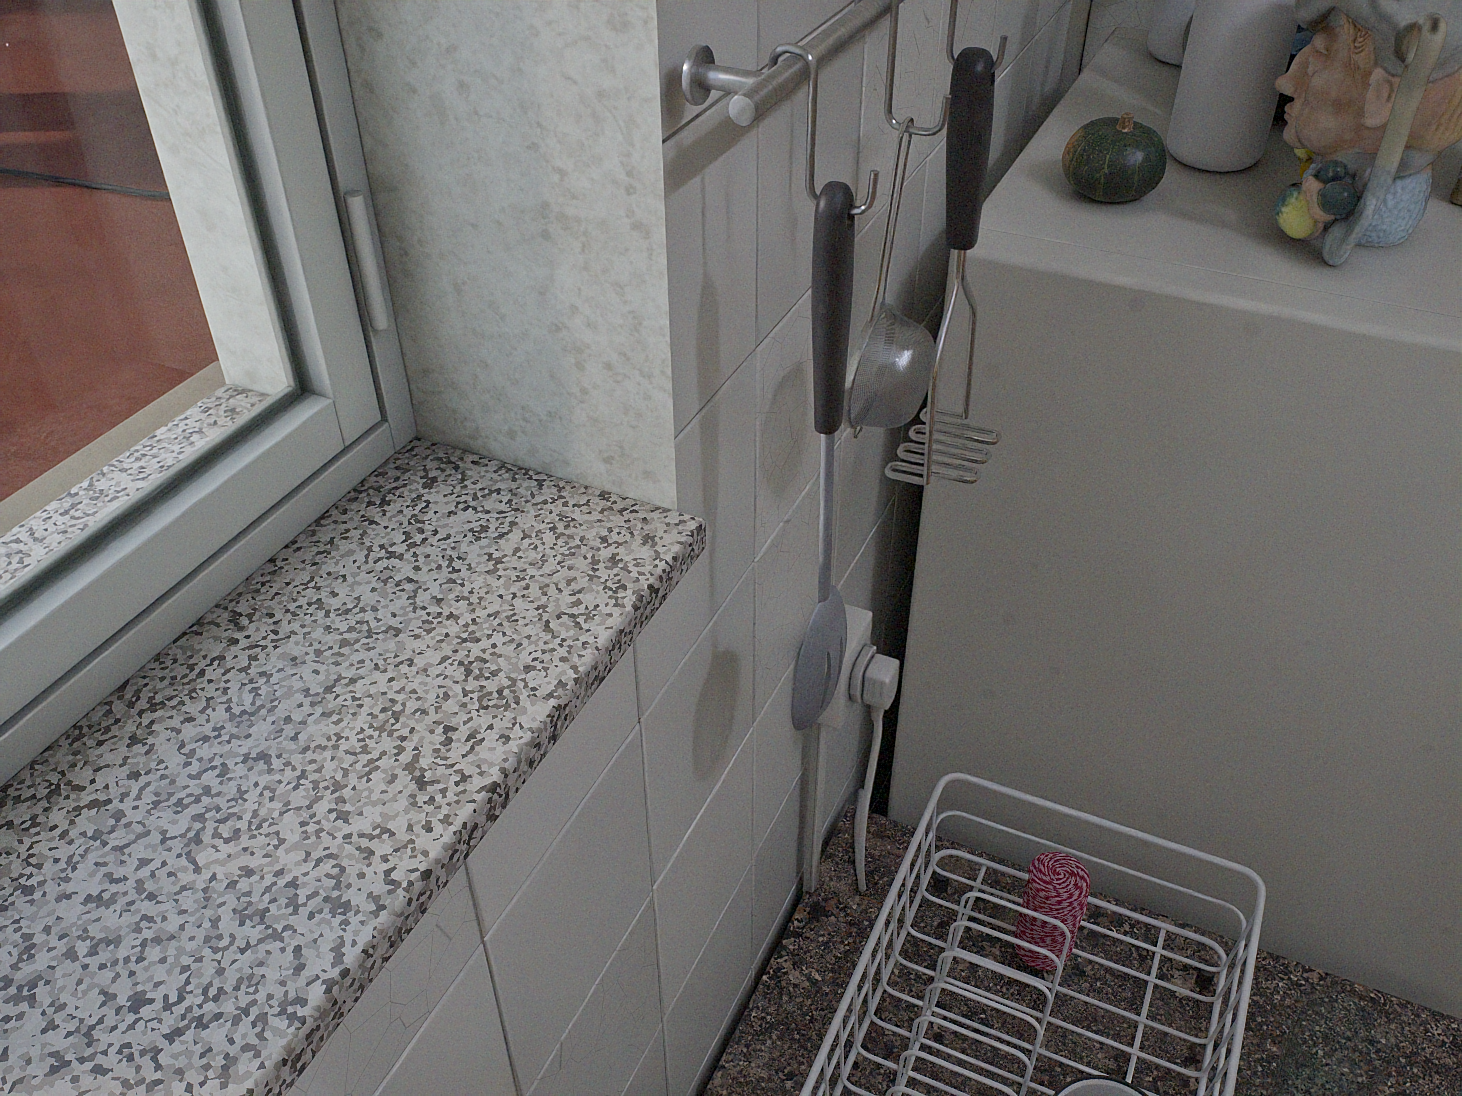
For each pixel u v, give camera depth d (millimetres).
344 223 598
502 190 573
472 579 599
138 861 472
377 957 451
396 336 654
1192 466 875
